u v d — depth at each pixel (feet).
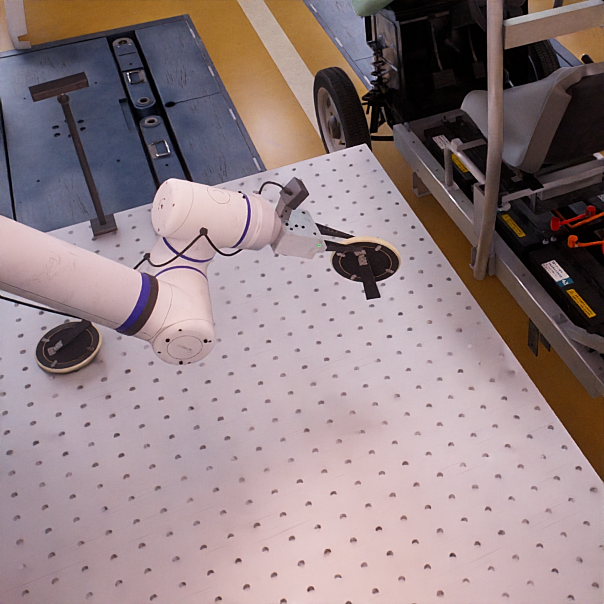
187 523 5.236
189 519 5.256
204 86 13.336
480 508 5.302
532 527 5.205
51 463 5.560
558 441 5.666
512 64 11.128
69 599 4.885
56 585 4.948
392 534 5.175
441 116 10.749
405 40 10.958
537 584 4.937
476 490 5.396
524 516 5.260
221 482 5.448
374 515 5.270
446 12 10.738
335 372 6.112
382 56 10.633
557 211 9.301
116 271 4.364
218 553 5.089
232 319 6.501
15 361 6.203
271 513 5.284
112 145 12.171
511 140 8.369
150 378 6.079
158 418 5.821
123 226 7.313
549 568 5.009
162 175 11.664
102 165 11.819
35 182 11.542
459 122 10.504
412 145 10.227
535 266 8.574
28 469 5.527
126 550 5.107
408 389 5.995
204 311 4.647
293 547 5.115
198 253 4.864
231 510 5.301
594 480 5.445
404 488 5.409
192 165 11.809
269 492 5.393
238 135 12.340
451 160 9.363
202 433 5.728
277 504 5.330
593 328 7.392
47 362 6.125
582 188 8.849
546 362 9.163
